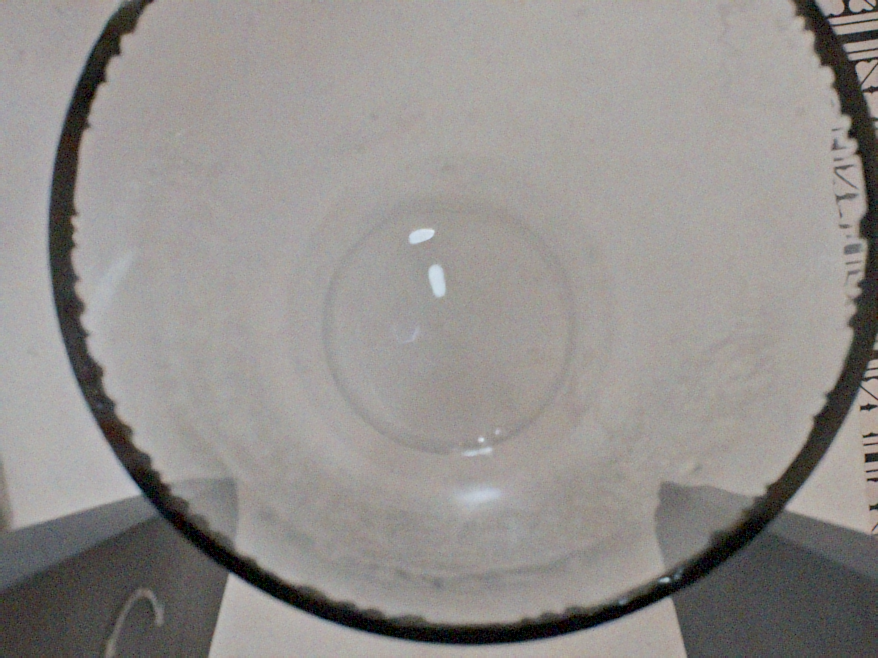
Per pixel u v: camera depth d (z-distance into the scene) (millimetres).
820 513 210
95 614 67
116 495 215
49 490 215
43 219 209
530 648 215
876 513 1118
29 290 210
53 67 205
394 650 216
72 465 214
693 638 100
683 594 104
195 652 96
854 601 62
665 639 214
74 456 214
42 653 58
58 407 213
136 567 76
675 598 107
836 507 210
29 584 56
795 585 72
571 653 215
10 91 206
